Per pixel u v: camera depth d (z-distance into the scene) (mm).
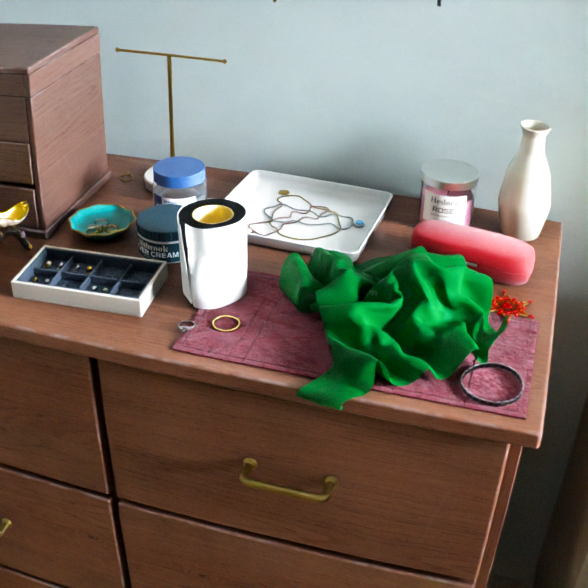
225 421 997
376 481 979
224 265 1014
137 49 1319
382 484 979
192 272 1016
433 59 1198
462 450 921
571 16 1107
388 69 1225
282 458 1002
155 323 1012
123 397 1026
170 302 1049
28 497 1189
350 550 1051
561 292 1325
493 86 1193
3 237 1113
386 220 1236
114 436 1066
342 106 1275
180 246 1022
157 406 1017
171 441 1040
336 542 1050
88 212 1206
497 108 1208
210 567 1147
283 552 1088
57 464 1129
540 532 1587
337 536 1044
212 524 1109
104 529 1173
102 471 1108
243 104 1319
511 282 1091
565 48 1133
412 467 953
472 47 1173
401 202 1284
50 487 1161
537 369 953
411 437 932
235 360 954
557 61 1146
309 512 1036
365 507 1005
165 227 1105
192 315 1028
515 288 1094
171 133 1275
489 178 1266
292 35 1239
